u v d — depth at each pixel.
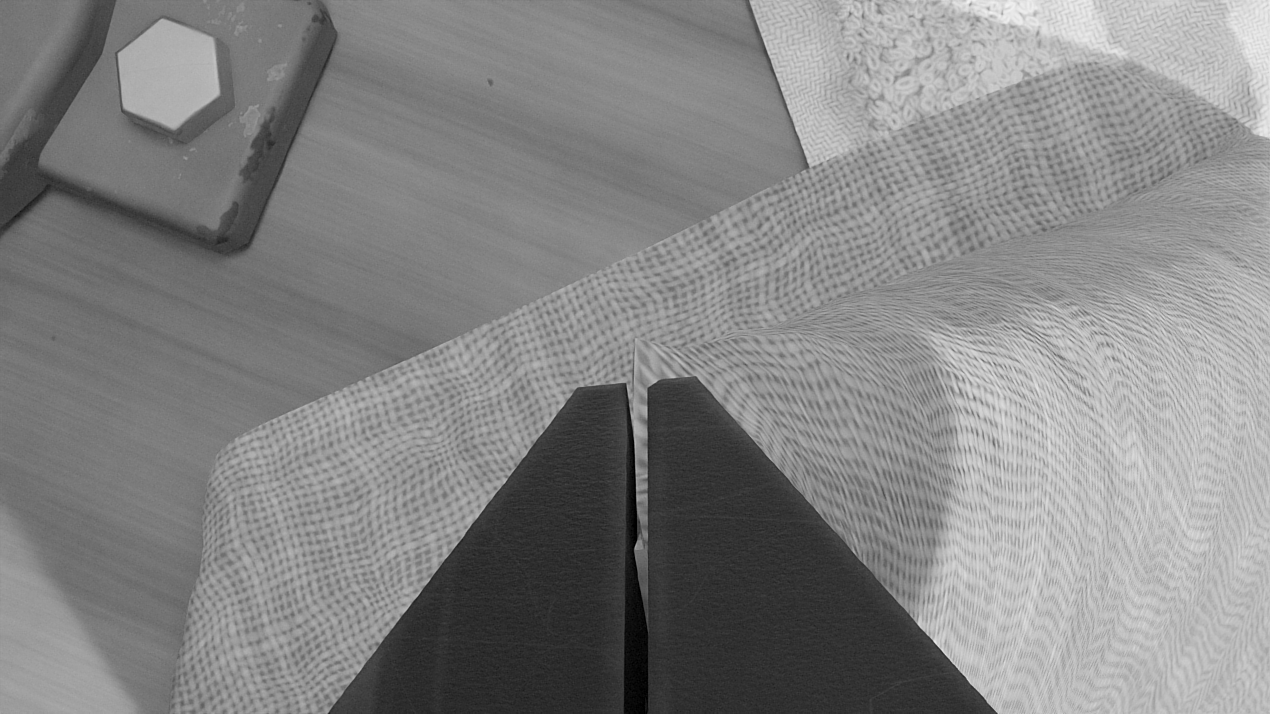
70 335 0.472
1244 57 0.451
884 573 0.195
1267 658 0.390
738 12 0.466
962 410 0.222
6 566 0.469
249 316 0.469
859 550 0.190
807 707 0.143
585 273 0.464
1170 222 0.365
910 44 0.458
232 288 0.470
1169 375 0.295
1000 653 0.235
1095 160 0.450
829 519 0.183
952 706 0.142
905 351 0.219
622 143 0.466
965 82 0.456
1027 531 0.236
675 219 0.463
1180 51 0.453
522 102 0.468
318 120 0.472
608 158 0.466
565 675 0.148
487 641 0.151
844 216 0.454
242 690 0.454
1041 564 0.242
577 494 0.162
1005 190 0.452
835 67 0.459
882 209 0.453
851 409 0.197
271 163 0.465
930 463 0.209
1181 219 0.371
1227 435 0.318
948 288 0.262
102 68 0.465
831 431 0.192
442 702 0.147
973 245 0.451
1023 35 0.456
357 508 0.459
